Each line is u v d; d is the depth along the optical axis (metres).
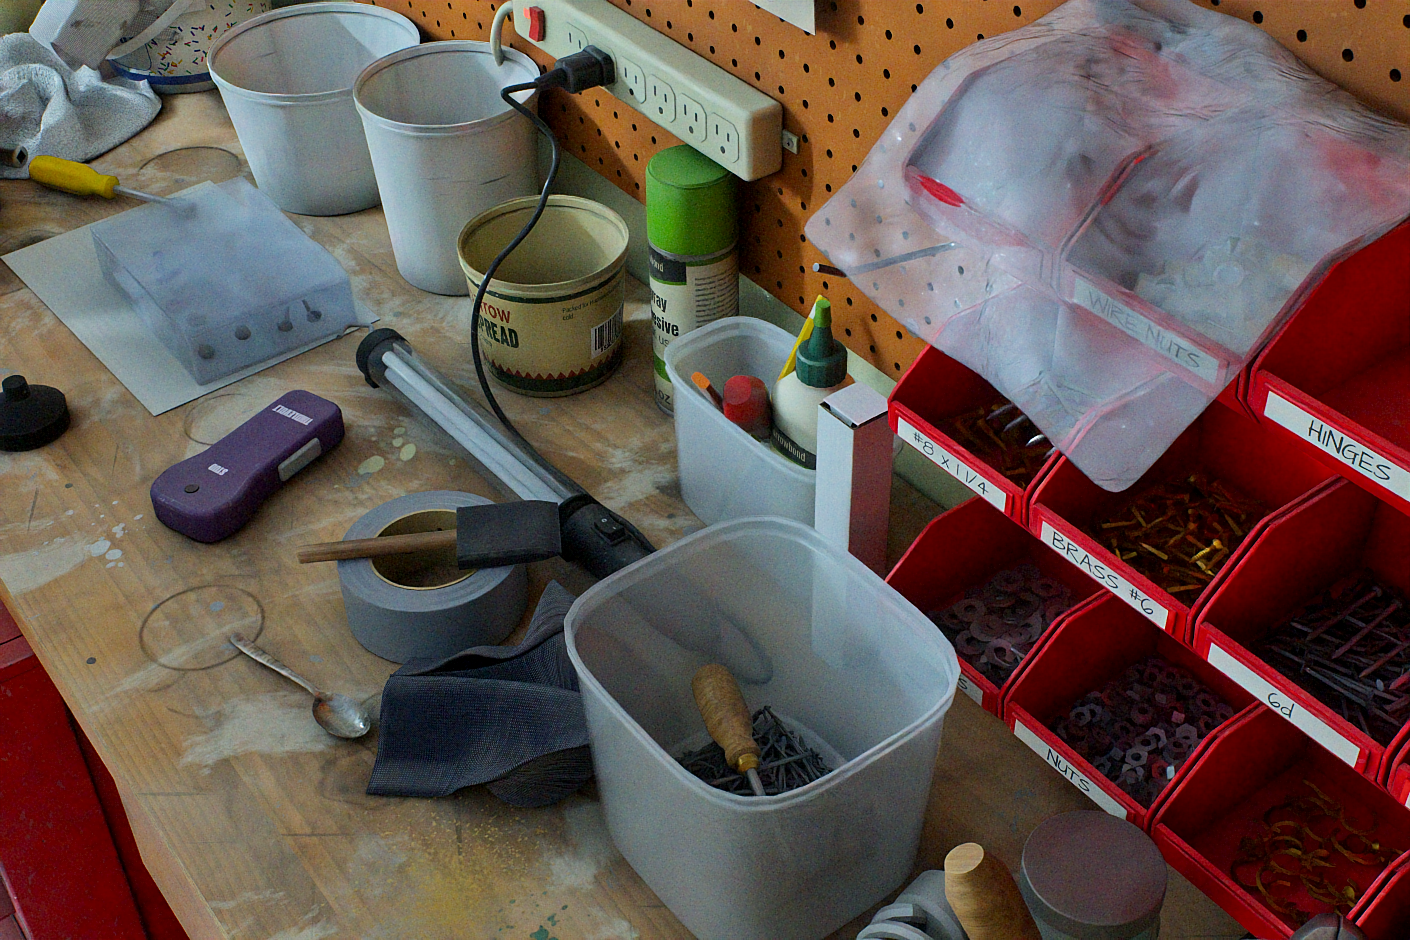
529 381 1.333
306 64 1.625
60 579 1.195
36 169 1.588
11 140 1.662
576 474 1.271
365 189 1.552
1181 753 0.954
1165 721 0.978
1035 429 0.961
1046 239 0.862
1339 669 0.809
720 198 1.204
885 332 1.170
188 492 1.216
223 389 1.361
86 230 1.548
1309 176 0.809
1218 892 0.868
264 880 0.994
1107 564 0.838
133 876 1.453
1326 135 0.792
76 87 1.744
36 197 1.598
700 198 1.197
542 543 1.118
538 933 0.961
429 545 1.128
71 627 1.158
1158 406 0.895
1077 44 0.880
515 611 1.140
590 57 1.254
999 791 1.033
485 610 1.111
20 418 1.298
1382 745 0.786
